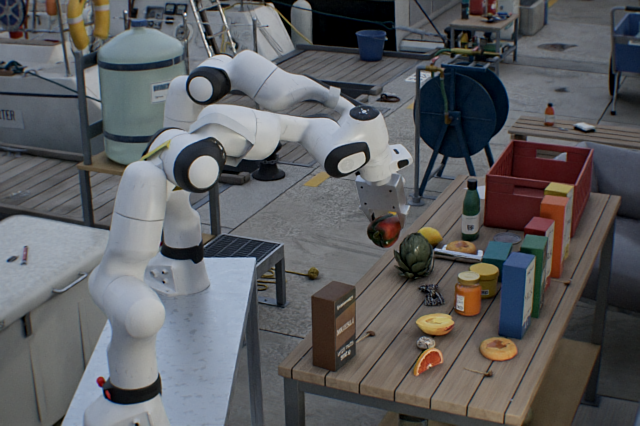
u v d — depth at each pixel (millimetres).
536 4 10332
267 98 2637
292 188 6080
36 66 7530
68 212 5781
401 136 7025
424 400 2312
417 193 5779
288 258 5121
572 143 6835
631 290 3805
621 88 8243
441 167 6135
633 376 3947
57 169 6502
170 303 2868
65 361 3657
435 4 11852
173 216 2836
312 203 5840
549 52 9525
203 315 2796
